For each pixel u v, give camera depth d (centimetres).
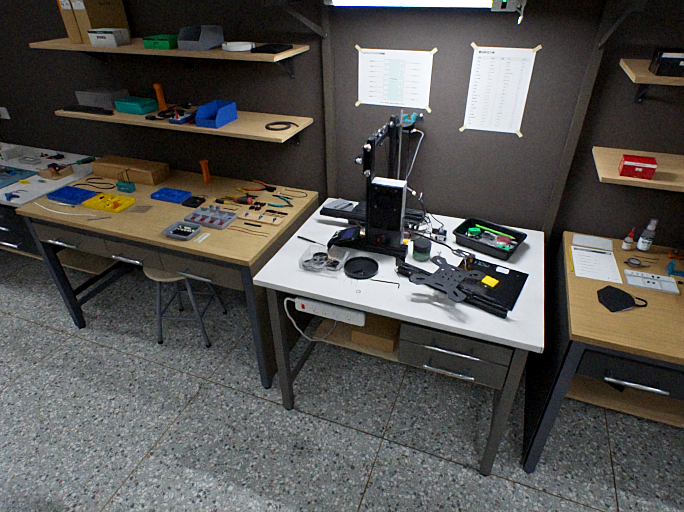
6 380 213.1
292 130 179.9
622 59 141.9
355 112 186.1
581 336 128.1
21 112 262.5
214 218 189.0
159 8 193.8
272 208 199.2
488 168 178.1
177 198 208.3
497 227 172.9
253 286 170.0
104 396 204.3
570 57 148.1
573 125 154.5
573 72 150.0
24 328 244.3
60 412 197.2
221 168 229.0
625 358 129.3
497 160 175.1
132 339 236.0
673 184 131.0
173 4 190.3
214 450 180.6
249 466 174.6
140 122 193.3
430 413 194.4
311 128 197.7
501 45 153.6
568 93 153.9
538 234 176.9
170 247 175.2
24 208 202.2
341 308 147.4
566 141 160.1
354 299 143.4
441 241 172.1
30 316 252.9
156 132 232.2
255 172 222.3
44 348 231.1
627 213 167.7
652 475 169.5
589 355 131.9
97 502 163.4
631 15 136.6
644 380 129.6
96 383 210.9
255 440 184.2
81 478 171.2
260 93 197.7
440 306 139.9
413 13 158.3
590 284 148.6
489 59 157.1
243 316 250.6
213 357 224.2
